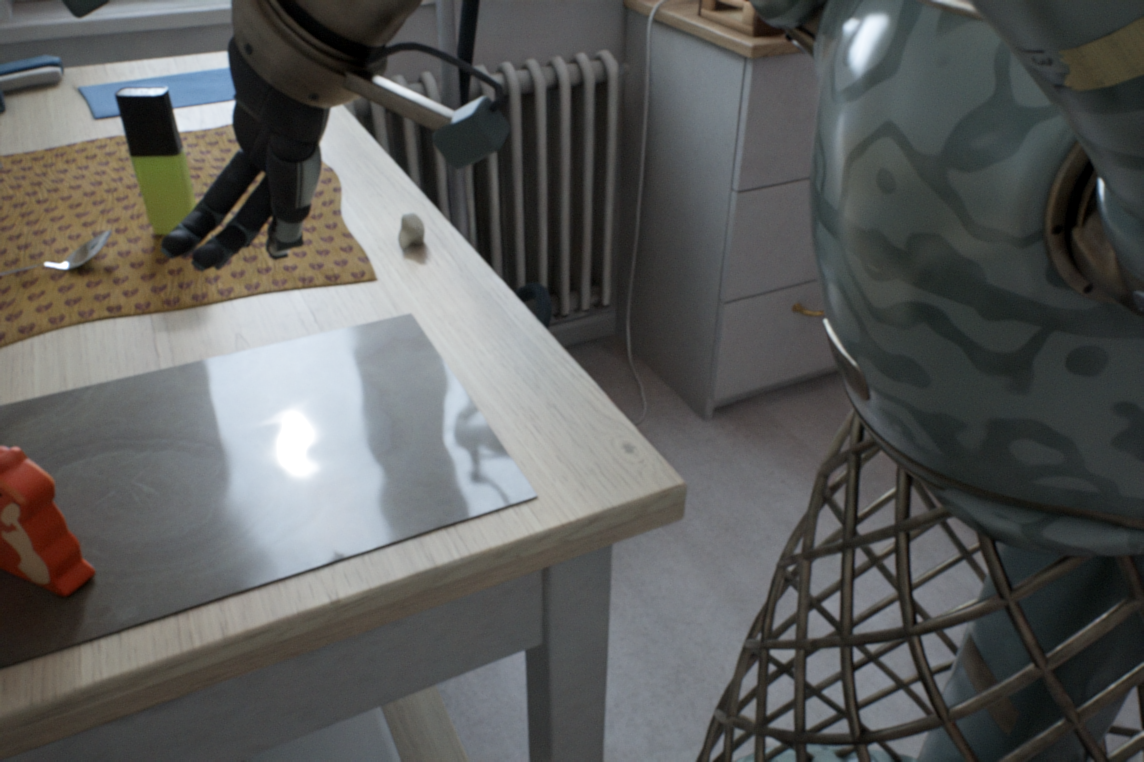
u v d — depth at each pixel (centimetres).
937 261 40.4
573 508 49.4
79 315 66.0
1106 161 24.5
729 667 135.6
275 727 51.7
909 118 39.2
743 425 185.7
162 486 50.4
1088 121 23.3
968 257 38.9
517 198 171.9
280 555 46.1
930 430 47.4
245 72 37.9
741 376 181.6
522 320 66.2
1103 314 37.3
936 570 82.8
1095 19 20.3
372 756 94.2
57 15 136.0
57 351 62.2
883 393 48.6
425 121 36.2
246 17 35.3
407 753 96.8
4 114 103.8
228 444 53.6
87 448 53.2
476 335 64.4
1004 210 35.7
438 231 78.7
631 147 185.7
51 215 80.7
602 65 169.0
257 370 60.2
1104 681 63.8
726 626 142.1
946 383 44.2
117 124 101.3
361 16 35.3
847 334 49.1
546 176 173.2
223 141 96.4
